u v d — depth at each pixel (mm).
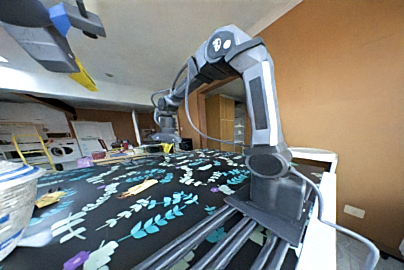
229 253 131
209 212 218
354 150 719
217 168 470
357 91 668
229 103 2550
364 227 748
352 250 719
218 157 662
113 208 238
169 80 1999
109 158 1204
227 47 169
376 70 608
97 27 152
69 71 165
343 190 792
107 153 1517
